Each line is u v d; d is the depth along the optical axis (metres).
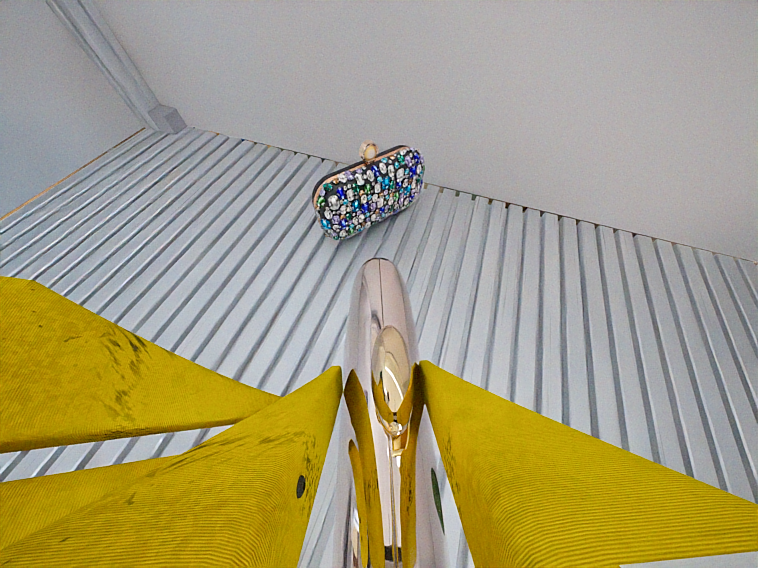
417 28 0.301
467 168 0.424
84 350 0.060
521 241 0.423
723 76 0.259
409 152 0.354
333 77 0.373
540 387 0.297
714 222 0.373
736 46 0.241
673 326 0.339
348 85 0.376
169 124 0.505
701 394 0.296
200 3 0.349
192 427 0.073
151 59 0.440
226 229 0.404
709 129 0.294
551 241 0.409
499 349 0.314
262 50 0.373
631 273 0.382
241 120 0.486
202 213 0.422
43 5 0.374
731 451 0.267
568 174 0.382
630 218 0.407
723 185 0.333
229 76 0.422
